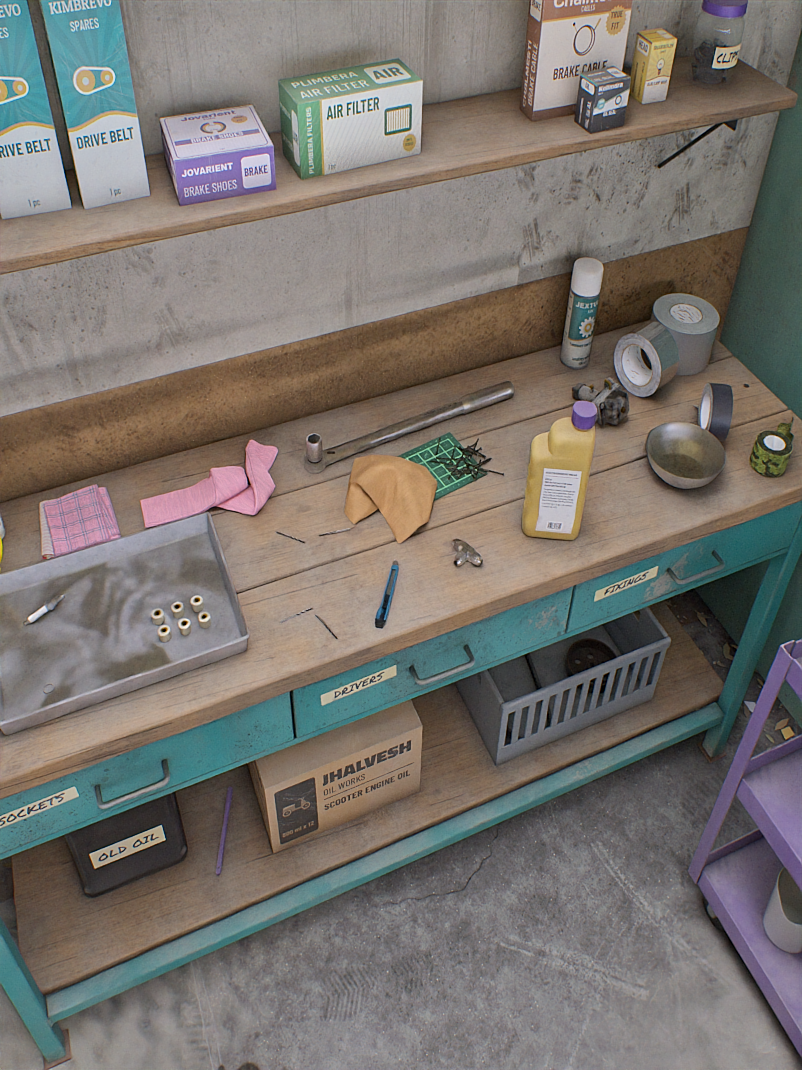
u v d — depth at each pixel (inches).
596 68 59.49
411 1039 74.32
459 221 68.48
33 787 53.52
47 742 52.51
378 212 65.26
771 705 63.57
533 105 59.38
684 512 65.58
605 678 89.17
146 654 56.65
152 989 76.73
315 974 77.65
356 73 54.54
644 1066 73.13
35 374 61.69
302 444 70.23
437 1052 73.69
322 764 72.57
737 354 86.34
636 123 59.97
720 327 87.41
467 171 56.27
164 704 54.30
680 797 89.01
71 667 55.94
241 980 77.27
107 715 53.76
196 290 62.97
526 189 69.28
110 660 56.32
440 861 84.45
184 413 68.32
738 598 94.44
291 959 78.46
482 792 81.03
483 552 62.79
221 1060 73.16
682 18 66.28
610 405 70.28
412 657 61.42
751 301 82.99
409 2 57.59
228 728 57.77
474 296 73.15
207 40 54.03
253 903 74.67
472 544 63.29
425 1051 73.73
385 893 82.39
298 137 52.72
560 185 70.35
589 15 57.17
